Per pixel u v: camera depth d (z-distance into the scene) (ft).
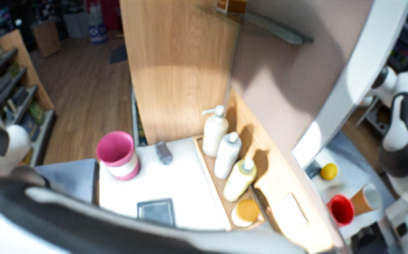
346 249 0.601
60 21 13.461
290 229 1.122
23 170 1.230
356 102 0.525
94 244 0.193
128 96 7.386
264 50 1.071
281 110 1.058
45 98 5.344
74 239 0.185
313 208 0.914
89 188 1.992
